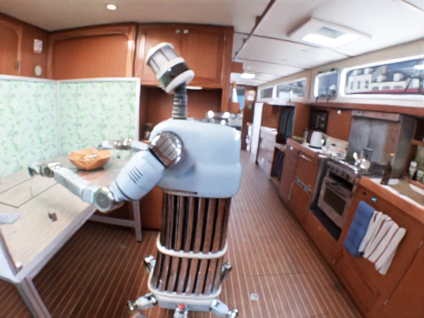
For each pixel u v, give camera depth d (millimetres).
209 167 730
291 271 1479
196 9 1194
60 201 836
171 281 920
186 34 1475
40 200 807
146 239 1807
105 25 1405
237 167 755
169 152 609
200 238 845
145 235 1865
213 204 804
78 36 1414
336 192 1597
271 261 1611
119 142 1218
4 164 964
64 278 1164
